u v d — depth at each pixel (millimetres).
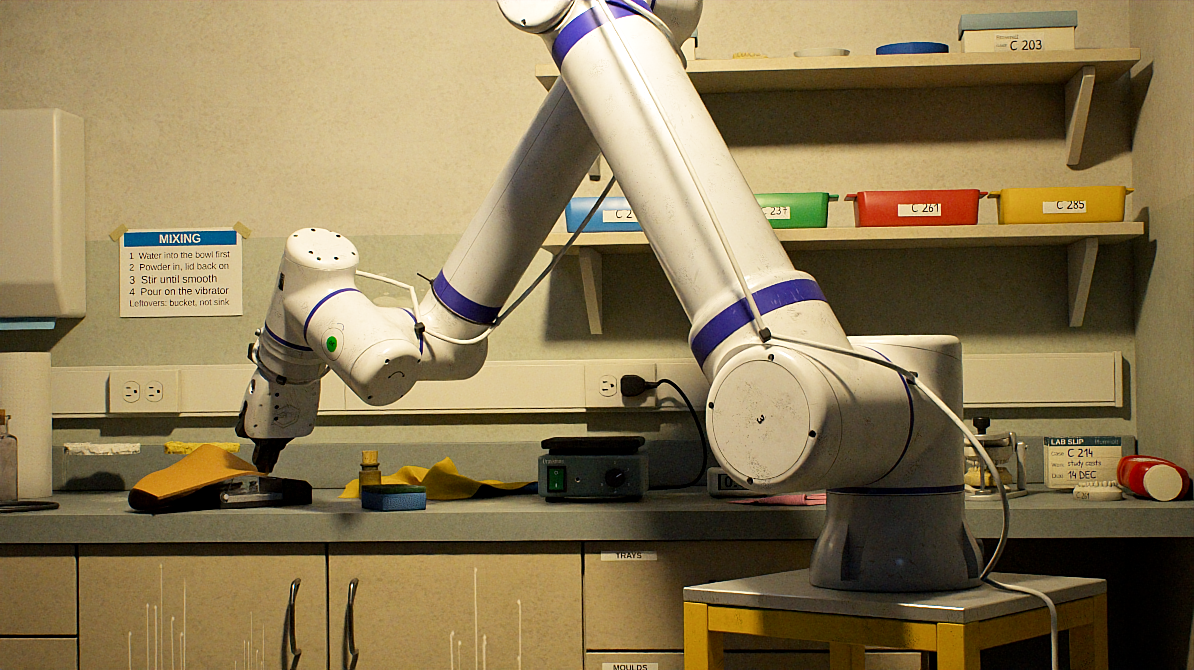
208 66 3240
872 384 2061
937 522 2151
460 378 2672
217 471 2724
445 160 3201
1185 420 2717
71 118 3184
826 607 2082
